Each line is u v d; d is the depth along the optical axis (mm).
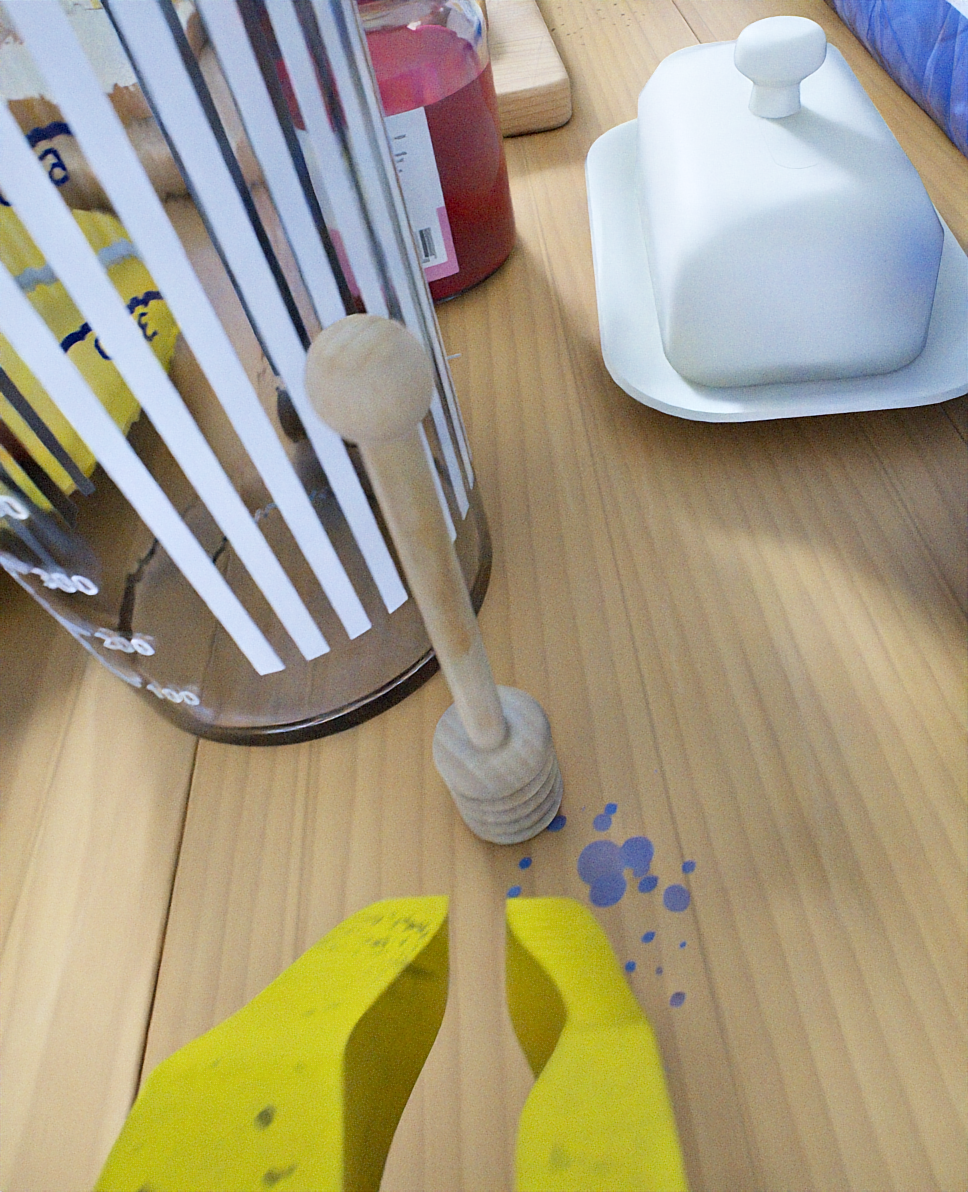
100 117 79
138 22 77
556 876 147
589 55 390
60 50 74
